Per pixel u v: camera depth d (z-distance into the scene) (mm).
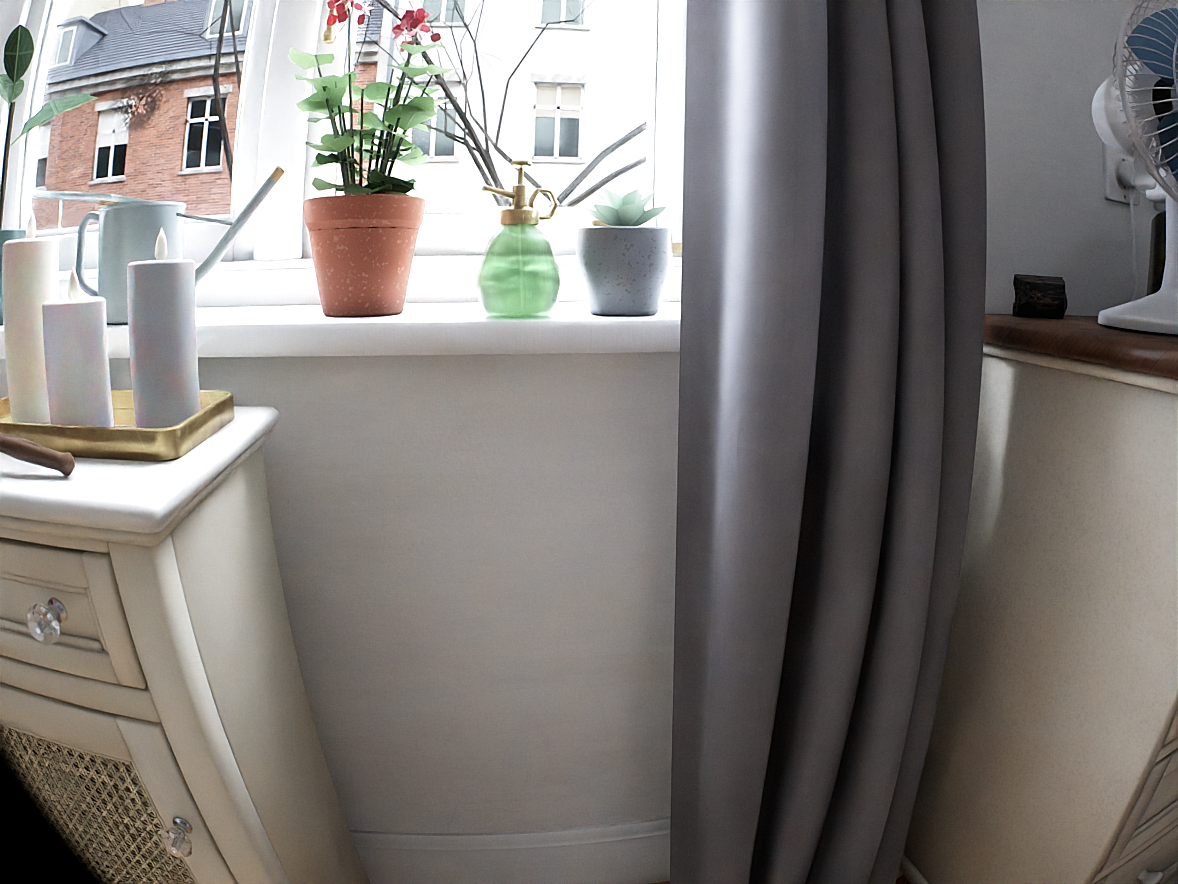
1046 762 535
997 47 769
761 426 539
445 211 963
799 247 519
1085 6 806
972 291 587
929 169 541
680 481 655
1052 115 801
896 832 636
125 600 309
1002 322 645
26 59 542
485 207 979
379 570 709
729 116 591
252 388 654
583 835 799
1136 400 490
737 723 571
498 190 672
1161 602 440
